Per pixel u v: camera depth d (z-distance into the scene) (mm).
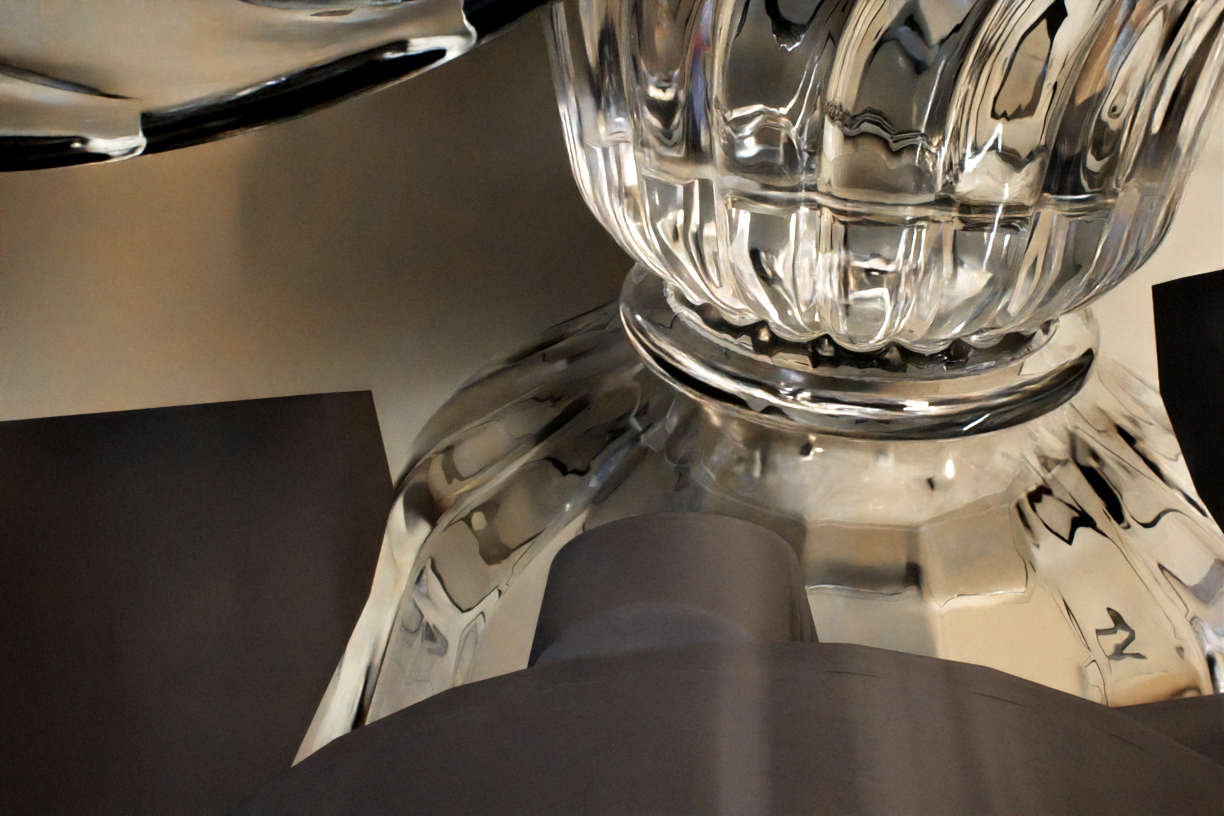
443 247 209
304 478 149
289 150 201
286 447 146
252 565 139
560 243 209
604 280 212
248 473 139
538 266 211
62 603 113
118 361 217
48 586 112
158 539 126
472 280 211
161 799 123
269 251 209
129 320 214
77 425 117
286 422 146
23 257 208
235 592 136
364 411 166
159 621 125
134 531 123
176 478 129
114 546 120
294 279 211
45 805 109
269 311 213
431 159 202
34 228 206
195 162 202
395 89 197
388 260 210
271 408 144
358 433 163
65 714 113
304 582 147
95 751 115
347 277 211
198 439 132
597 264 211
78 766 113
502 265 210
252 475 140
